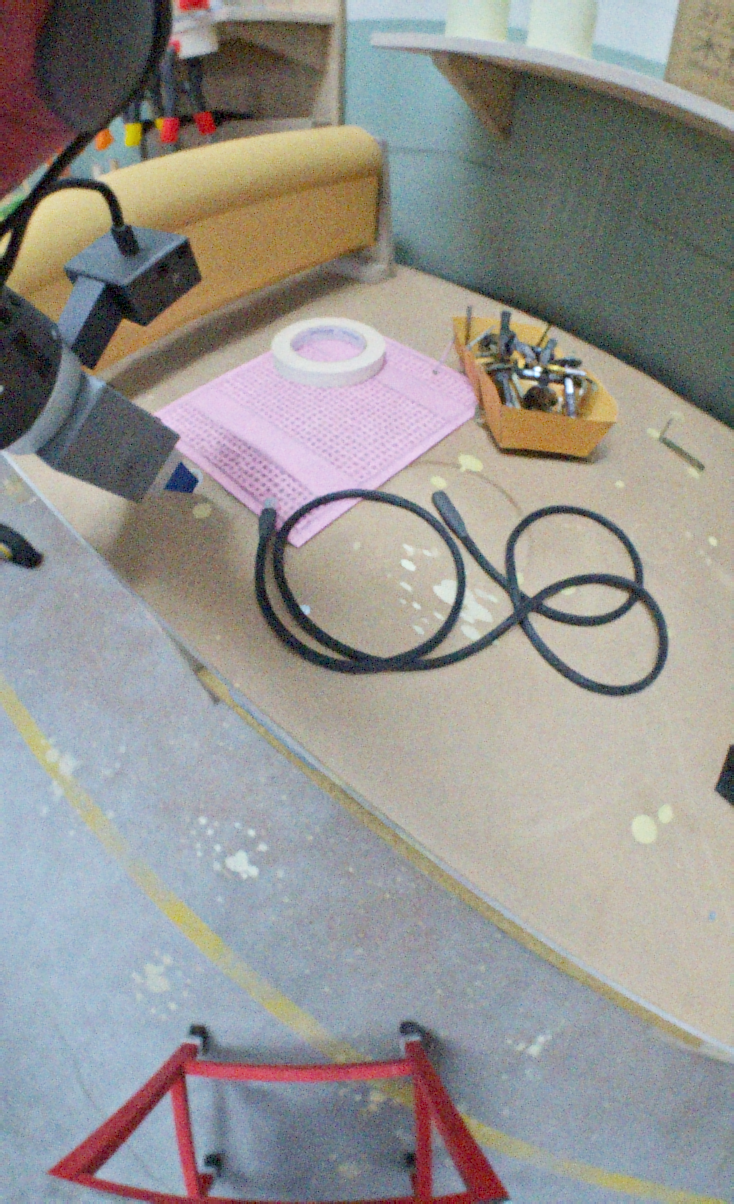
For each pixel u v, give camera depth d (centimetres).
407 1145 59.5
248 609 32.3
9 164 7.1
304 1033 74.7
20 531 137.0
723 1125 46.3
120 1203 16.8
